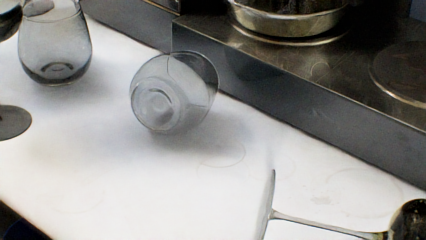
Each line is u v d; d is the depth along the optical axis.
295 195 0.801
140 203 0.783
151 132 0.892
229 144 0.876
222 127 0.906
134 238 0.739
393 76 0.857
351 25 0.969
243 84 0.928
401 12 0.994
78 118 0.913
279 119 0.924
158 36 1.035
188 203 0.785
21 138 0.875
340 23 0.968
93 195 0.792
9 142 0.867
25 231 1.282
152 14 1.025
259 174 0.830
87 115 0.919
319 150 0.871
